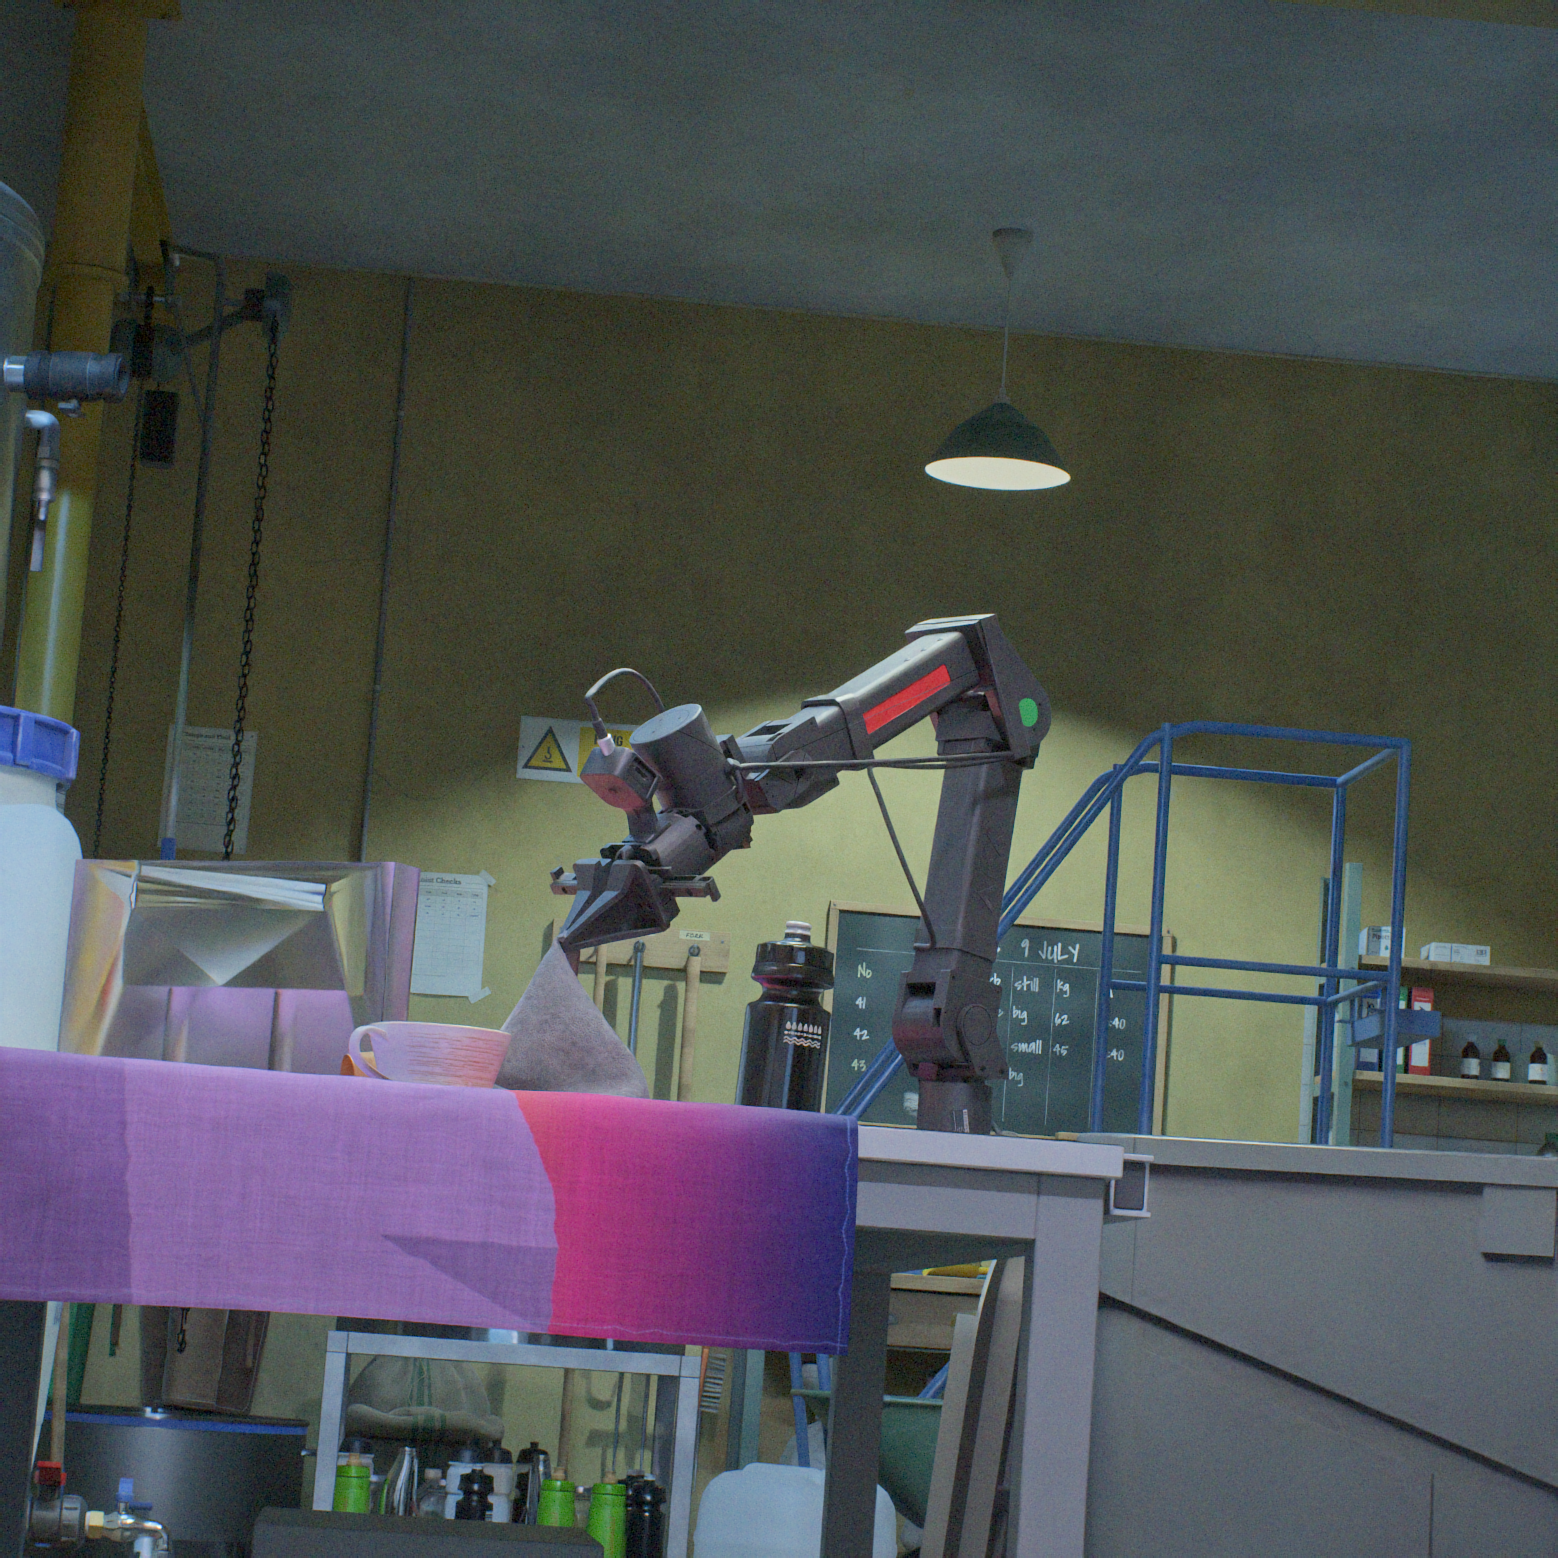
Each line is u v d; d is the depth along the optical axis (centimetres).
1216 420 1040.1
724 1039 1006.3
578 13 820.5
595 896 311.6
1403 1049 992.1
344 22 836.9
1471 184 890.6
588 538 1020.9
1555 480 1046.1
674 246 985.2
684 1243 280.8
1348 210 916.2
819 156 904.3
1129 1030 1014.2
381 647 1010.3
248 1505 913.3
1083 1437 285.8
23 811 481.8
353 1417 905.2
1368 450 1042.7
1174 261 966.9
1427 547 1040.5
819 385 1031.9
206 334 943.2
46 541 804.1
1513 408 1047.8
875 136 886.9
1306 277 972.5
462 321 1025.8
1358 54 811.2
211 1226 277.8
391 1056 295.6
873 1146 286.1
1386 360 1043.3
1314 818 1027.8
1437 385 1046.8
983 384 1035.9
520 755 1011.3
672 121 886.8
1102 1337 429.3
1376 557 1038.9
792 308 1032.8
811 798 322.3
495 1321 278.4
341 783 1006.5
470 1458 805.5
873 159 903.6
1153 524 1034.8
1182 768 873.8
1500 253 941.3
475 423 1022.4
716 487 1025.7
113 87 816.4
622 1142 282.5
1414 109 842.6
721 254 989.2
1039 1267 287.1
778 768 318.7
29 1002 454.0
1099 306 1011.4
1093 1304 287.2
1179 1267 425.7
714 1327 279.9
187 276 1021.0
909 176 914.3
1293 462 1040.4
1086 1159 287.5
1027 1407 285.7
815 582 1024.6
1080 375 1038.5
